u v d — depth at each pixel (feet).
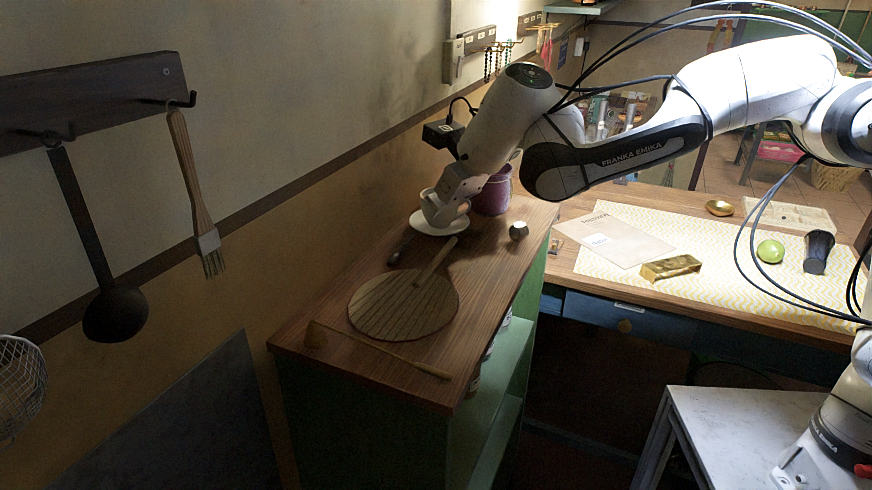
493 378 3.487
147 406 1.701
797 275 4.107
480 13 3.862
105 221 1.439
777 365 3.723
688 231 4.770
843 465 2.503
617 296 3.927
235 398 2.122
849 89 1.937
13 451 1.342
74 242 1.370
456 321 2.388
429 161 3.569
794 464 2.755
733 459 2.933
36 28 1.178
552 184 2.304
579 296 4.094
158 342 1.708
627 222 4.915
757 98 2.098
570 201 5.345
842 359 3.505
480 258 2.903
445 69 3.405
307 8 2.031
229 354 2.026
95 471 1.568
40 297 1.319
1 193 1.186
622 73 9.223
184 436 1.893
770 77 2.057
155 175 1.556
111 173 1.424
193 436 1.938
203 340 1.901
